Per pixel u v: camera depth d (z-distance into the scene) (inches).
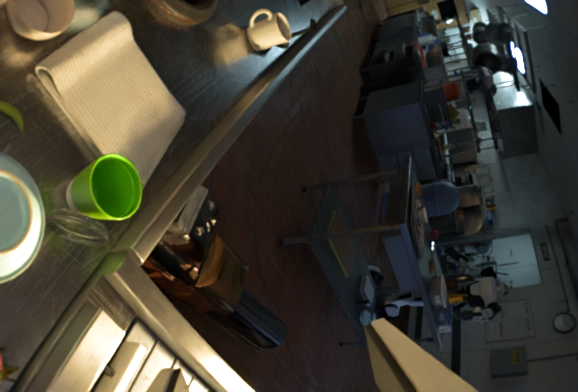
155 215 21.61
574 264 186.80
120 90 21.50
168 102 25.26
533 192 246.60
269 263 99.93
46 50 17.37
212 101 31.02
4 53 15.00
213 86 31.42
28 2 16.07
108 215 16.61
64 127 18.27
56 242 16.98
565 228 209.46
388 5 378.12
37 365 13.90
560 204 225.72
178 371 3.50
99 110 19.82
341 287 114.28
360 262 133.27
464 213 260.45
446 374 2.52
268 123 111.71
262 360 89.05
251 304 63.22
